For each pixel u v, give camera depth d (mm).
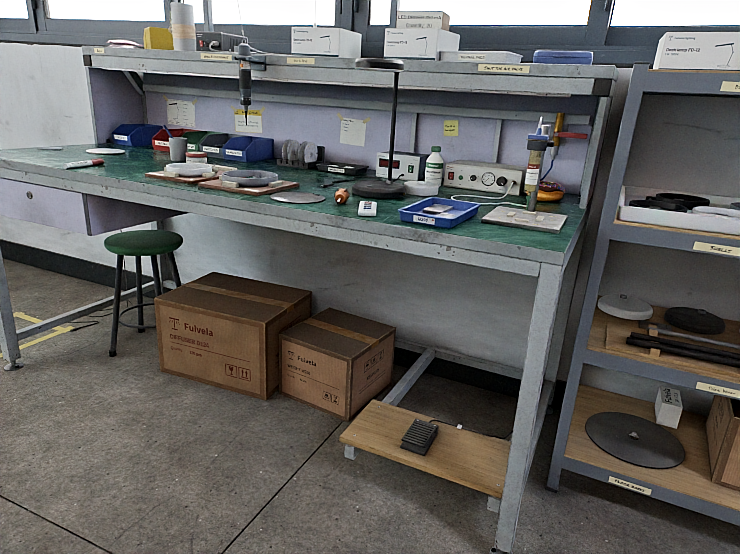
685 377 1289
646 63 1144
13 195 1696
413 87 1537
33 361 2051
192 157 1770
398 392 1713
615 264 1716
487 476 1339
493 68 1428
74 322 2376
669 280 1663
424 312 2060
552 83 1380
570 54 1412
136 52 1925
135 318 2454
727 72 1093
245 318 1801
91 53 2016
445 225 1140
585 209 1435
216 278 2149
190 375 1974
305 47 1704
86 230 1599
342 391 1757
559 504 1483
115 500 1409
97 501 1403
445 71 1484
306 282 2261
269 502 1435
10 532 1302
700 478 1425
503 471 1360
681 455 1501
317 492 1471
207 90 2108
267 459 1587
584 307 1342
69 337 2248
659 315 1605
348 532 1346
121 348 2181
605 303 1602
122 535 1305
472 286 1945
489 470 1360
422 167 1740
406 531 1360
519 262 1061
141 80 2248
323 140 1974
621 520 1443
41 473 1491
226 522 1357
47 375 1962
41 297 2623
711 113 1500
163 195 1418
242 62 1665
